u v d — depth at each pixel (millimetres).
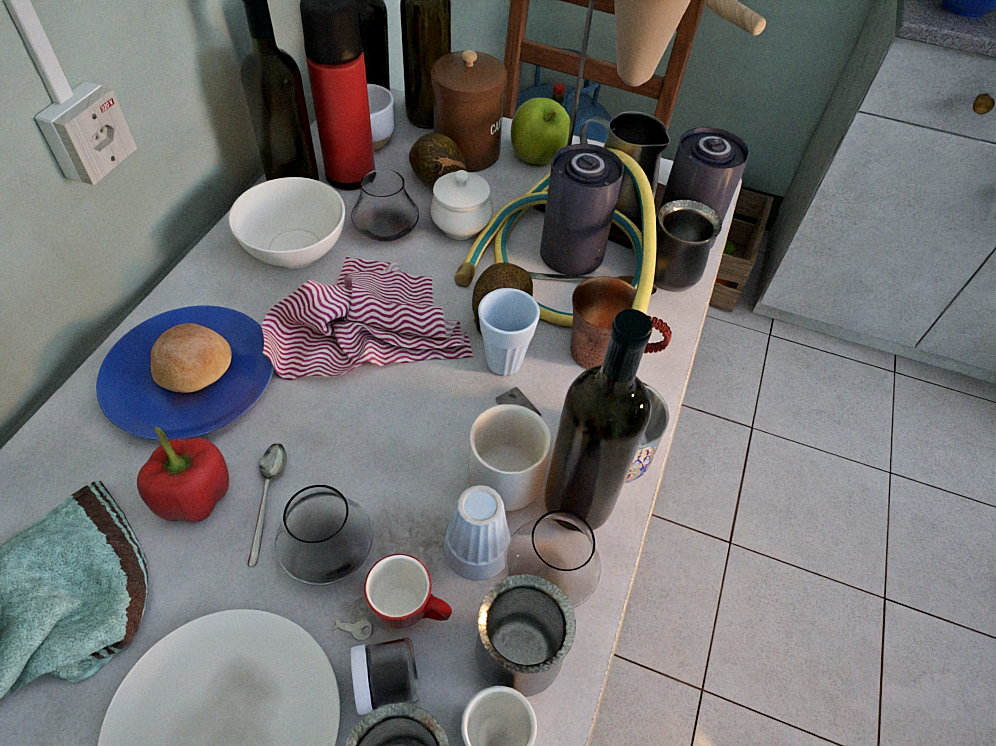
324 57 901
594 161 873
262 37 857
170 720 617
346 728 624
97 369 848
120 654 654
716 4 751
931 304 1701
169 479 686
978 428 1785
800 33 1765
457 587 705
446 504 759
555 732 629
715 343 1921
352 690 643
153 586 693
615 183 866
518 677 593
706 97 1971
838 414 1794
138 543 712
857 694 1386
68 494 748
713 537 1576
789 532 1590
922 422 1789
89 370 847
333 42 887
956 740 1343
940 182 1481
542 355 889
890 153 1474
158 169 909
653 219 885
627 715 1346
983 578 1543
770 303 1876
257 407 825
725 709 1359
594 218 895
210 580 699
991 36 1255
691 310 946
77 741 609
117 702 612
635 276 934
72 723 618
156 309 909
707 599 1489
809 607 1487
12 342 782
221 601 687
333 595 695
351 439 804
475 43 1843
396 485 771
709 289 972
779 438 1742
